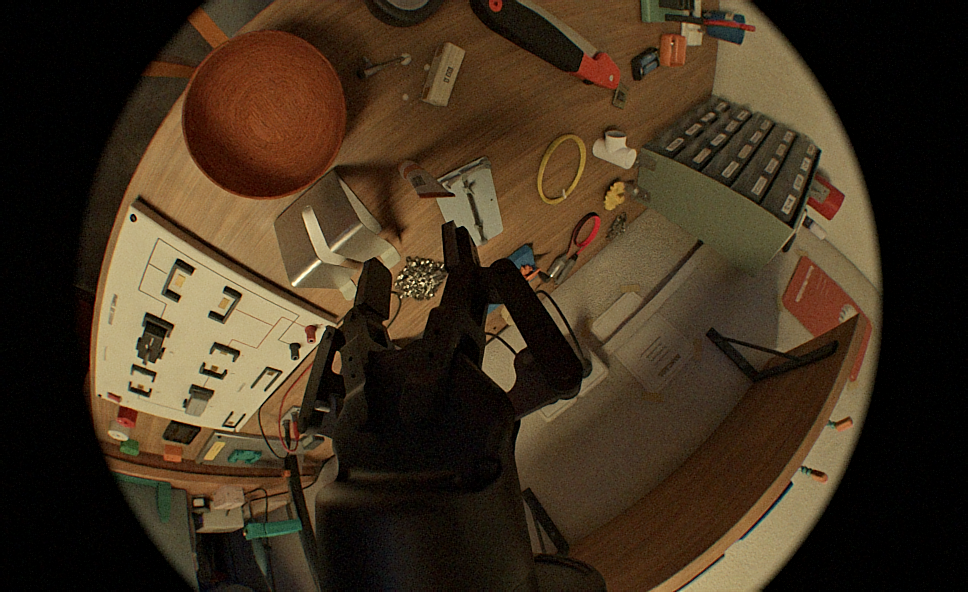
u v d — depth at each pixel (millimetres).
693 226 404
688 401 369
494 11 135
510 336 597
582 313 547
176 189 114
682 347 414
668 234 533
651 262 524
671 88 312
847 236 220
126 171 311
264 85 109
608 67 220
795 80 161
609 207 437
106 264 86
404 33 139
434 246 322
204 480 298
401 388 87
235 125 113
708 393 356
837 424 121
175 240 126
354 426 76
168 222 121
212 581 399
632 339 468
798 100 186
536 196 353
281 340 263
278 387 325
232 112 105
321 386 104
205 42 270
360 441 81
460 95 203
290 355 286
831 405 102
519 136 268
